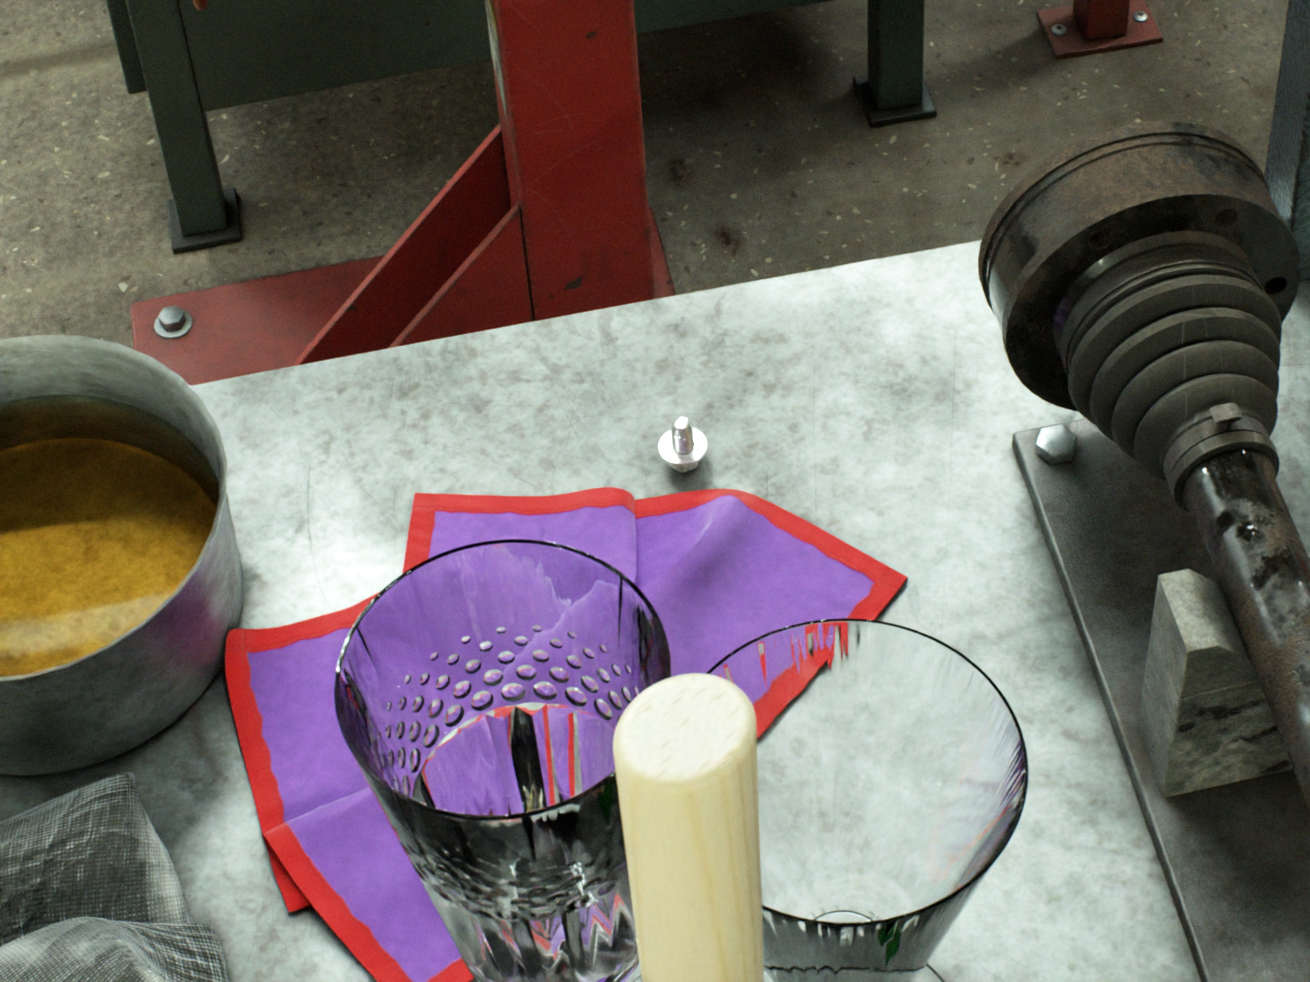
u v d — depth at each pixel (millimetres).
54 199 2393
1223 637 843
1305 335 1032
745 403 1024
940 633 955
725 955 536
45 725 906
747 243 2319
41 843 889
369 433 1023
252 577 983
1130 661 934
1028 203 917
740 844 510
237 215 2358
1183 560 959
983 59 2449
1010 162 2366
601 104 1877
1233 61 2435
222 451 937
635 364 1038
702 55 2467
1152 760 903
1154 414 882
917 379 1027
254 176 2398
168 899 889
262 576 983
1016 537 979
